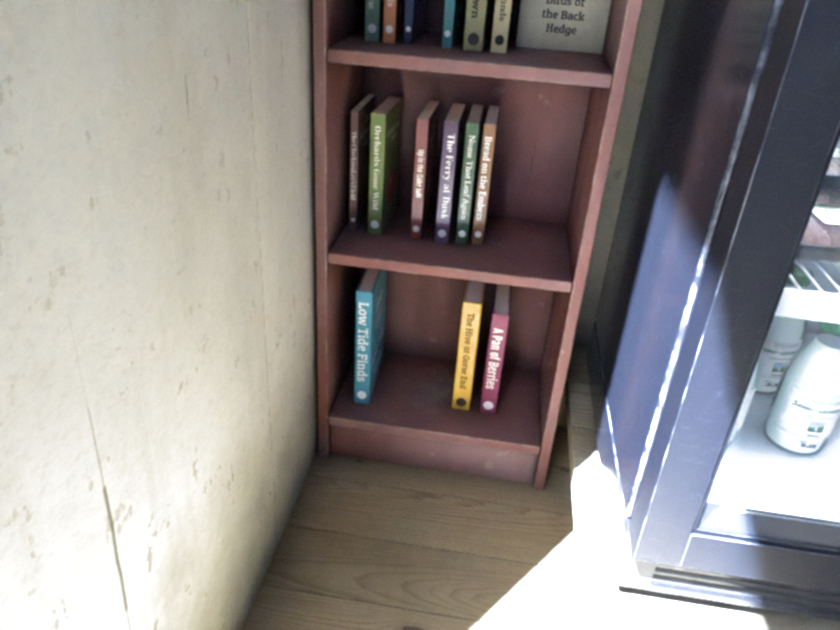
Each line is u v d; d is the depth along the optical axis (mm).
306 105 940
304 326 1076
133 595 611
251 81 733
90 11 446
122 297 529
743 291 580
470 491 1214
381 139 1060
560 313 1146
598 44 1014
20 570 447
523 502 1198
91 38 451
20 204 404
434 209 1255
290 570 1044
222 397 765
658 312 769
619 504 841
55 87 421
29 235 415
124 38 488
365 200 1186
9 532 431
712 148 645
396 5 963
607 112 900
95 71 459
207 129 641
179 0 559
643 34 1074
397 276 1332
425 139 1048
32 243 418
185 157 604
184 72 583
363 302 1155
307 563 1057
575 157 1172
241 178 740
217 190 681
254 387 871
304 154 960
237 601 913
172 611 702
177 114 580
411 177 1231
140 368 572
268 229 848
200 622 786
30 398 435
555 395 1125
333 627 964
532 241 1152
